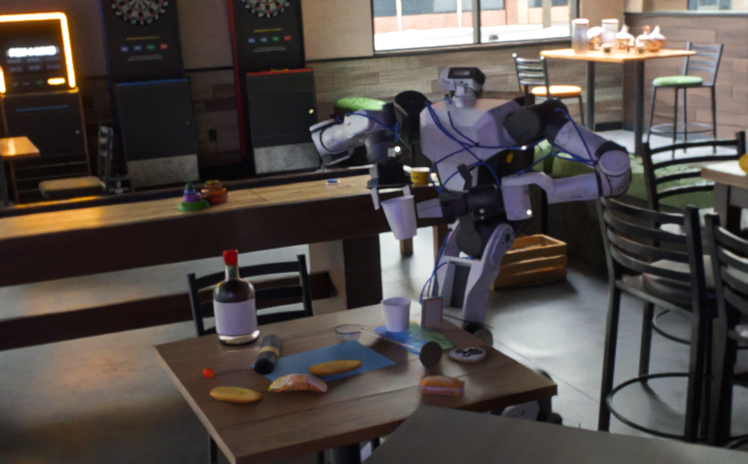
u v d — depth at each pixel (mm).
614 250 3066
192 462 3538
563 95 8146
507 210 2605
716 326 3402
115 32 8368
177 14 8489
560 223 5947
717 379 2740
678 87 8463
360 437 2100
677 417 3703
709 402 3426
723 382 2730
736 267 2500
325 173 4823
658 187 5083
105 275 6010
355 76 9444
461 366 2410
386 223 4322
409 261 5984
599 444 1528
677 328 4630
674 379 4050
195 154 8611
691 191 3928
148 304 4340
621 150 2566
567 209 5851
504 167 2832
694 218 2692
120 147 8528
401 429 1614
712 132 8632
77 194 6547
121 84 8244
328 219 4218
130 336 4897
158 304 4356
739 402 3805
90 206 4446
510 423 1616
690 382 2863
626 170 2527
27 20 8076
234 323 2597
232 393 2264
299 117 8875
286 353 2555
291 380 2295
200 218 4012
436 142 2847
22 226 4070
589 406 3836
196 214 4021
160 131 8453
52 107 8109
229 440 2072
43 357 4666
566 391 3986
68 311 4220
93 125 8668
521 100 2880
